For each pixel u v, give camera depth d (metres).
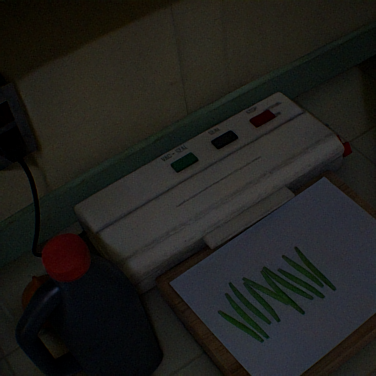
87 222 0.783
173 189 0.806
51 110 0.745
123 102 0.815
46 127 0.758
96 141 0.831
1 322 0.770
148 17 0.744
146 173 0.828
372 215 0.793
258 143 0.849
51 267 0.516
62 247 0.529
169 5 0.751
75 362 0.634
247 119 0.881
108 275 0.564
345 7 0.970
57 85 0.726
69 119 0.774
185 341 0.739
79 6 0.669
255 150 0.841
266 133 0.864
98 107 0.793
